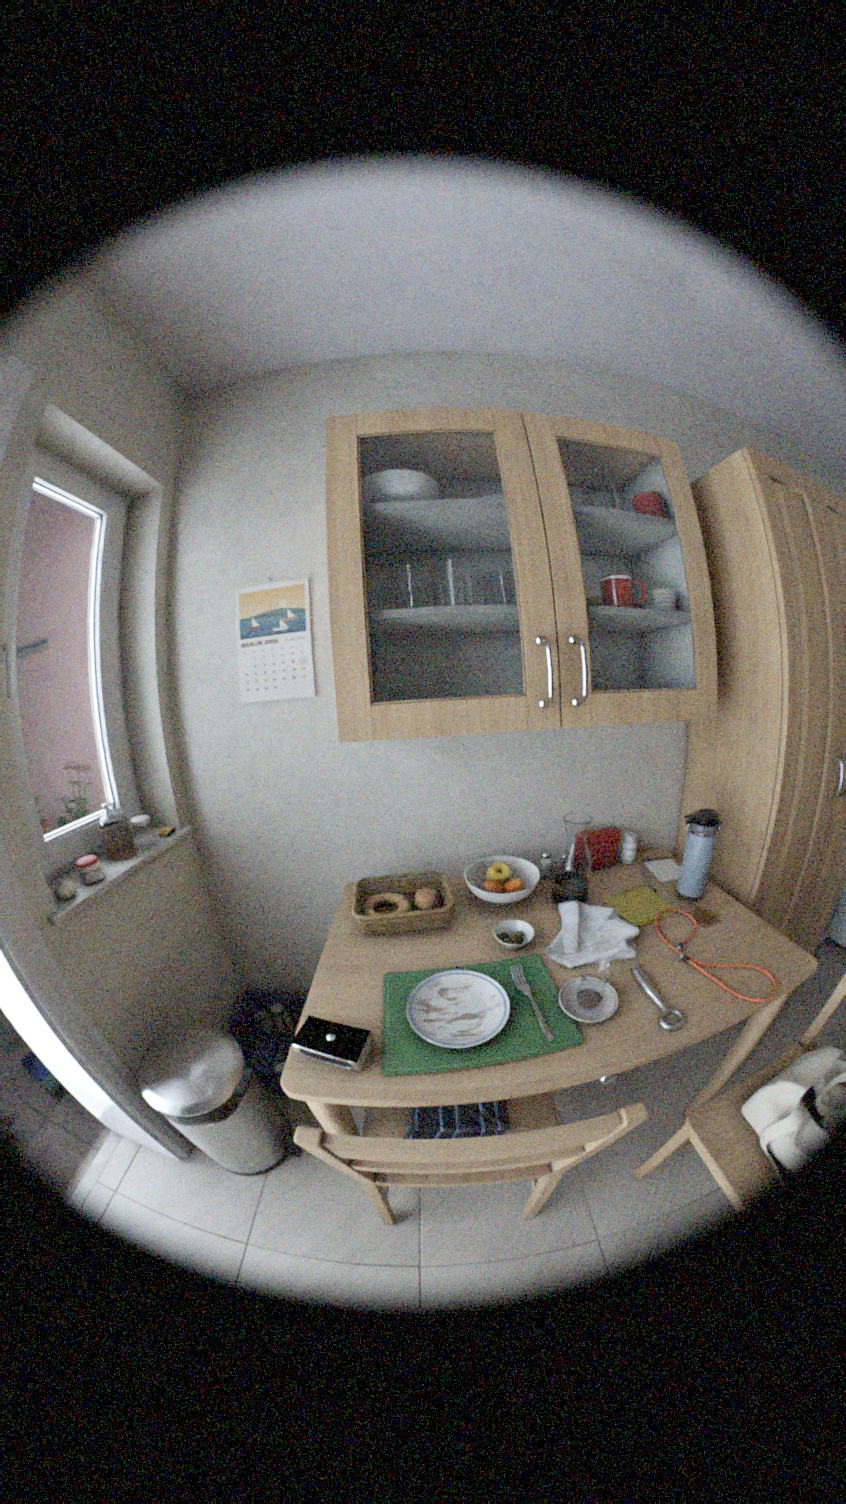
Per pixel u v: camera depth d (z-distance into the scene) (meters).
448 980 0.587
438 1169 0.244
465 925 0.787
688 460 0.845
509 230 0.297
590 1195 0.339
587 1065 0.355
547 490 0.599
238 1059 0.560
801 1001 0.635
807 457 0.777
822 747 0.576
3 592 0.377
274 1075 0.728
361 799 1.021
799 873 0.634
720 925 0.569
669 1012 0.400
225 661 0.971
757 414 0.718
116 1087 0.393
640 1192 0.294
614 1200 0.299
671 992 0.446
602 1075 0.336
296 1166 0.499
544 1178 0.310
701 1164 0.294
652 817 1.025
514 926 0.735
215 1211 0.291
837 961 0.685
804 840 0.613
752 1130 0.201
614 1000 0.461
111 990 0.534
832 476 0.776
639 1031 0.388
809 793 0.594
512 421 0.575
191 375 0.724
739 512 0.584
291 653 0.961
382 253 0.394
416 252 0.394
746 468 0.503
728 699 0.774
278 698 0.978
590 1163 0.439
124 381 0.505
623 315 0.515
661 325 0.502
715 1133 0.241
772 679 0.605
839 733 0.569
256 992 1.078
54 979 0.389
